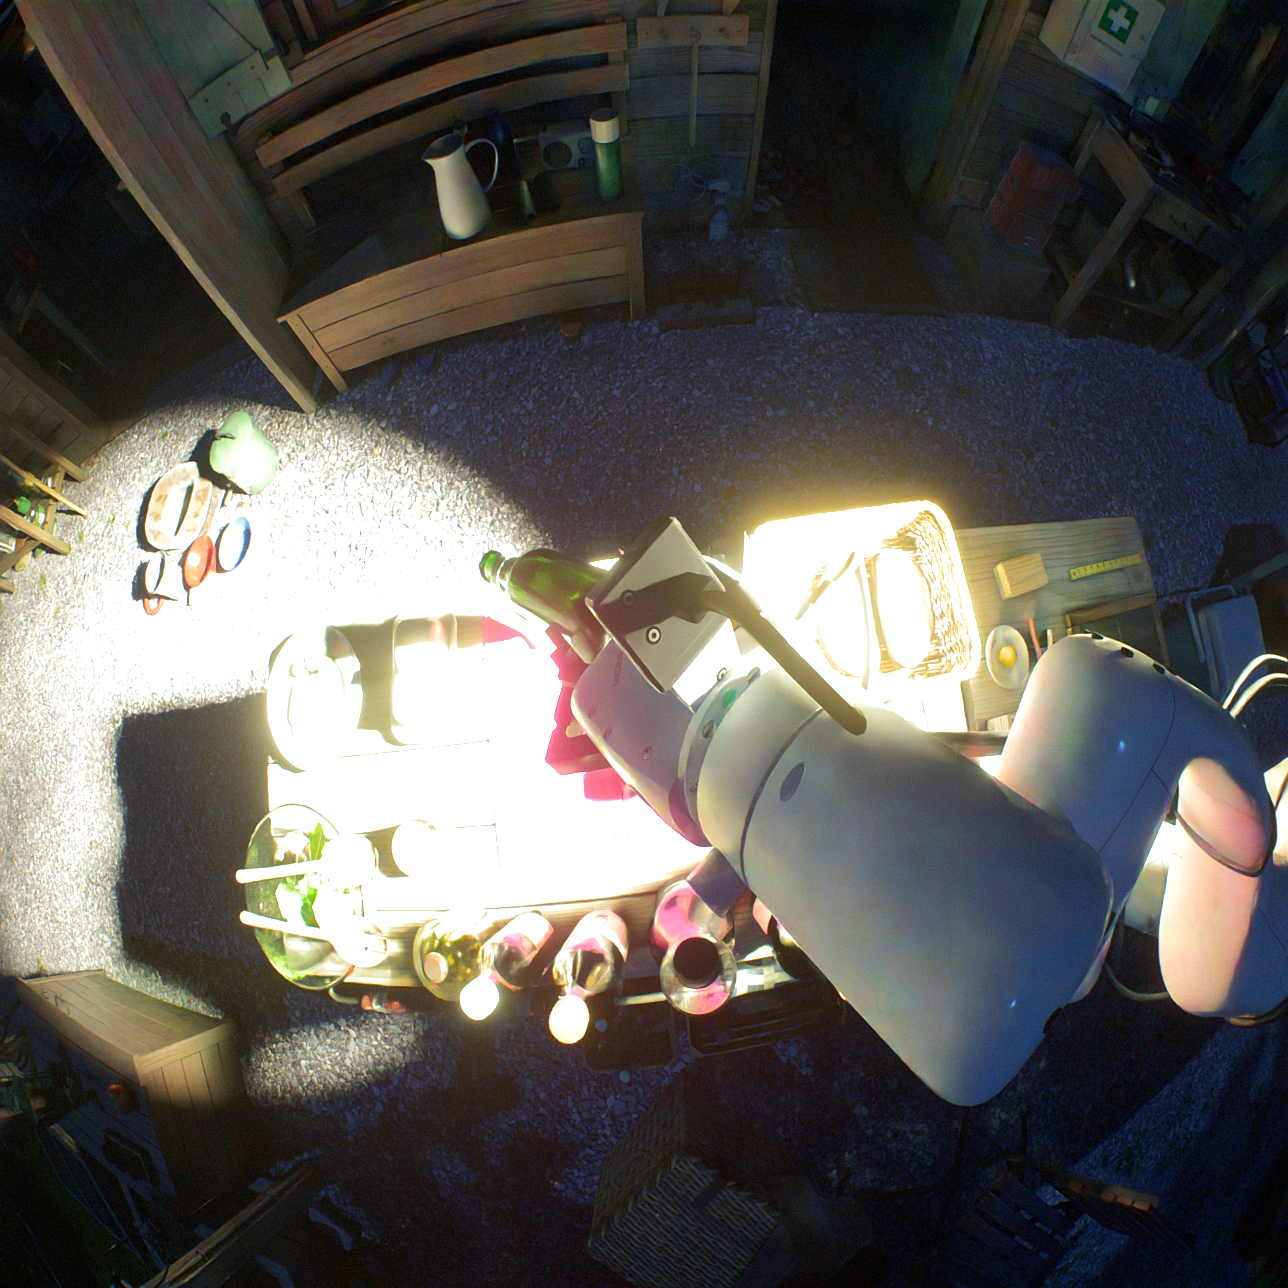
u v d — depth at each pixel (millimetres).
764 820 160
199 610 1571
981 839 115
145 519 1680
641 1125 1209
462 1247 1137
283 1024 1292
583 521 1608
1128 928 1312
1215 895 144
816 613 238
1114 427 1681
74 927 1289
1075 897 95
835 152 1975
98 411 1810
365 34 862
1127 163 1030
